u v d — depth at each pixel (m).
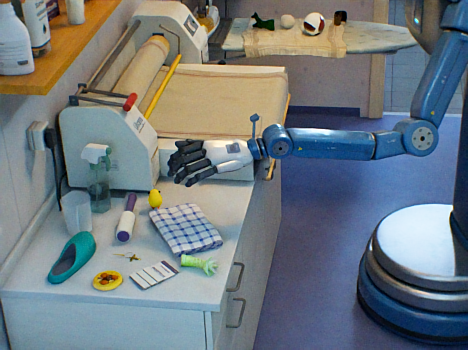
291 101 5.034
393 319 3.384
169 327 2.414
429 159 4.571
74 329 2.472
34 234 2.649
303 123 4.974
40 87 2.125
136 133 2.738
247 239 2.965
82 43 2.371
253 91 3.224
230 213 2.721
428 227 3.539
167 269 2.475
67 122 2.751
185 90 3.250
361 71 4.875
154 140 2.820
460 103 5.111
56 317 2.460
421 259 3.357
